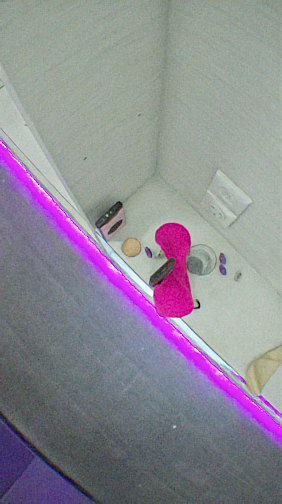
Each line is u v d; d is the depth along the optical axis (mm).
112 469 1434
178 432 1492
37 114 322
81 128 415
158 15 315
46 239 1741
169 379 1567
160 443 1477
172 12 317
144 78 424
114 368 1582
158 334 1623
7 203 1792
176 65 410
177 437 1484
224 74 352
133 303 1661
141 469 1434
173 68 422
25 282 1687
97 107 402
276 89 303
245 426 1488
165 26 345
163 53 400
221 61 336
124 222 780
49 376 1569
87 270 1701
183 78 425
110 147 527
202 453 1455
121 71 371
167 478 1416
